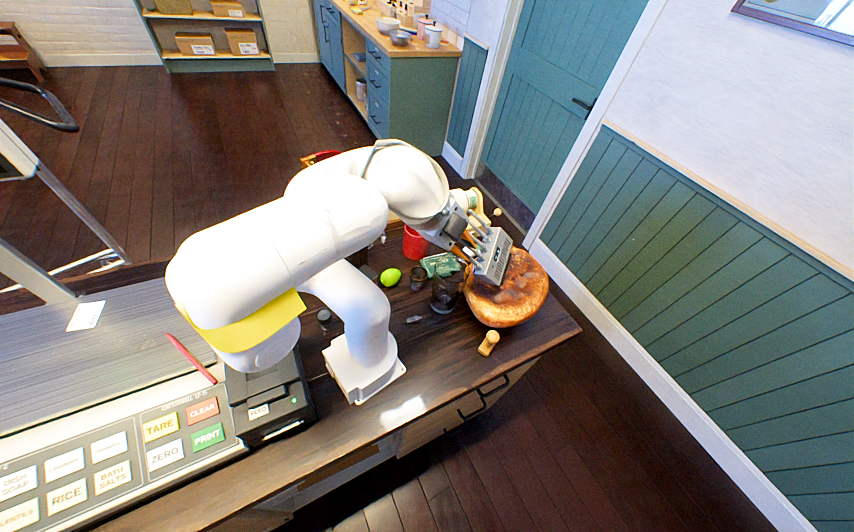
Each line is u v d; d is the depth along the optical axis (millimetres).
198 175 2404
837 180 984
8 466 432
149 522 483
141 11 3036
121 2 3085
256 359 291
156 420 492
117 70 3313
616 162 1580
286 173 2569
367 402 640
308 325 732
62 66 3208
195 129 2800
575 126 1851
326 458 568
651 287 1601
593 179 1720
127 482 459
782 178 1089
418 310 801
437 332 767
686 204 1361
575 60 1738
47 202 2031
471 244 578
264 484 532
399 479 1323
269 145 2796
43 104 2730
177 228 2038
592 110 1608
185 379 532
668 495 1423
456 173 2917
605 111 1559
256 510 796
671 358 1612
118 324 557
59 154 2343
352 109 3471
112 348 529
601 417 1613
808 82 981
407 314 788
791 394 1224
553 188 1974
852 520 1172
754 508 1436
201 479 525
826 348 1103
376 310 469
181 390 520
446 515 1266
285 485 536
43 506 428
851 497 1154
